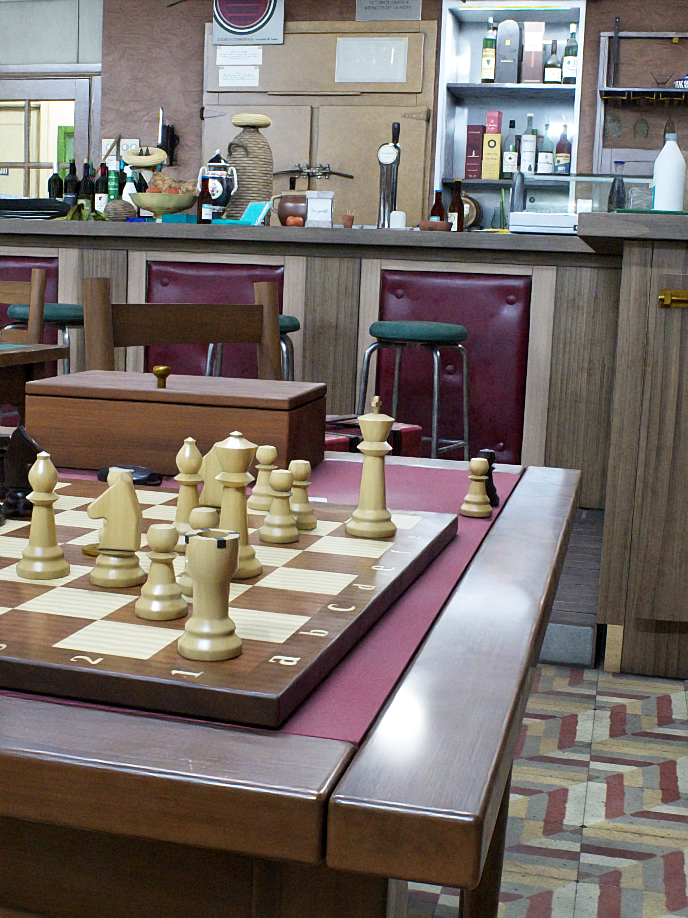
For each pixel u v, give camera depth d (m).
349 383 4.535
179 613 0.571
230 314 1.751
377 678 0.544
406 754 0.456
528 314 4.367
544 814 2.110
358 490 1.017
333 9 6.229
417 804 0.413
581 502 4.389
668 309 2.685
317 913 0.465
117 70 6.547
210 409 1.030
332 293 4.505
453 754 0.458
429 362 4.459
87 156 6.693
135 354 4.731
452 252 4.392
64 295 4.769
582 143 6.026
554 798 2.178
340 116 6.244
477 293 4.382
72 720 0.476
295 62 6.266
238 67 6.340
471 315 4.397
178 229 4.502
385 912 0.460
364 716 0.497
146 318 1.624
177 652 0.521
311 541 0.749
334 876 0.461
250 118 4.930
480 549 0.810
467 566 0.773
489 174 6.256
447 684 0.537
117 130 6.592
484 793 0.425
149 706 0.489
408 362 4.475
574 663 2.932
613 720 2.582
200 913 0.491
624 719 2.590
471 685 0.537
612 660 2.902
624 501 2.845
